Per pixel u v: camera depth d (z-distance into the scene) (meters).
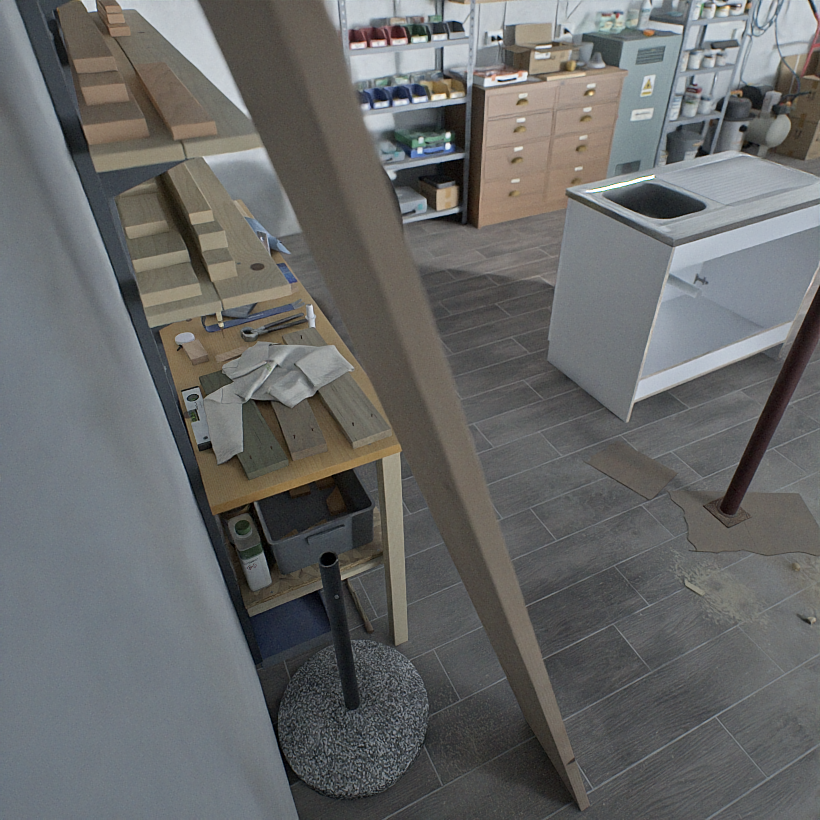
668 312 3.167
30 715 0.146
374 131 4.179
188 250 1.135
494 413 2.748
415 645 1.886
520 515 2.283
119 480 0.387
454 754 1.641
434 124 4.337
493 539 0.623
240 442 1.340
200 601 0.686
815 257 2.706
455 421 0.495
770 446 2.550
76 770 0.165
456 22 3.730
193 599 0.615
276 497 1.829
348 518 1.577
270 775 0.957
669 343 2.942
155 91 1.008
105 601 0.253
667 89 4.497
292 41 0.290
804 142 5.282
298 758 1.592
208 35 3.460
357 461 1.336
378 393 0.746
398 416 0.677
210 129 0.862
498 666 1.829
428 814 1.535
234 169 3.926
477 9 4.019
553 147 4.223
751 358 3.045
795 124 5.307
